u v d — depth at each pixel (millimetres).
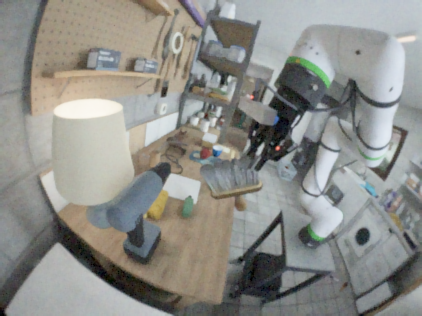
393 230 645
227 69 1502
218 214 541
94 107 293
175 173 682
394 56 66
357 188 1489
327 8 668
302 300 749
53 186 249
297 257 523
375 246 796
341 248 1318
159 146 874
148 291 594
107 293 182
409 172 842
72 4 104
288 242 607
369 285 525
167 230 412
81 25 169
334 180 2160
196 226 462
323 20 880
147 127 760
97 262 454
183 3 473
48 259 147
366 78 133
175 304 477
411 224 513
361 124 268
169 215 468
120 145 266
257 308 709
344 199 1688
